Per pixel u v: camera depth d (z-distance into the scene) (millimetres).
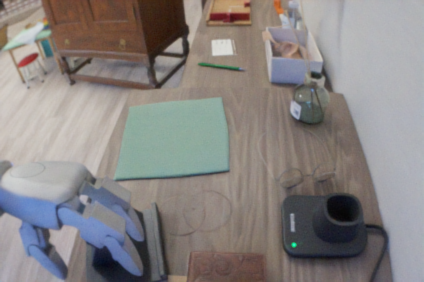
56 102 2015
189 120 571
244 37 879
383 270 386
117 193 292
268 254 413
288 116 571
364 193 463
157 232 412
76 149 1689
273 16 992
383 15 365
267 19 973
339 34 602
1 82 2430
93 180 299
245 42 857
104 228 239
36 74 2165
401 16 311
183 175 494
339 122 560
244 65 773
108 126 1783
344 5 533
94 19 1508
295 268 399
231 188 479
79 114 1888
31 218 221
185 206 464
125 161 518
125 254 254
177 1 1624
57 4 1472
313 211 430
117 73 2154
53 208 219
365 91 494
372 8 399
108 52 1690
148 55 1607
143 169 505
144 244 401
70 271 407
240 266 372
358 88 529
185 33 1850
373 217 436
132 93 642
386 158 426
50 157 1670
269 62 701
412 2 271
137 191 484
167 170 501
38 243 264
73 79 2062
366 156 511
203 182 488
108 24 1501
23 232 254
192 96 619
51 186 224
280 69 685
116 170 507
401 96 359
